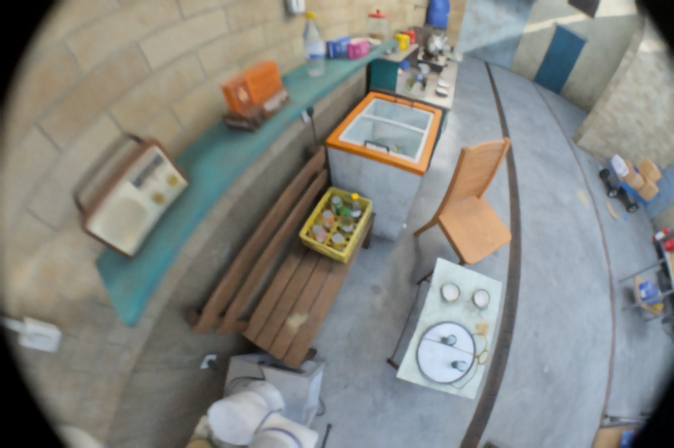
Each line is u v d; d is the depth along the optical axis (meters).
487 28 3.990
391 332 1.266
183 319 0.573
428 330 0.856
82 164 0.197
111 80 0.191
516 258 1.490
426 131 1.096
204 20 0.295
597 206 1.763
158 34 0.226
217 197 0.355
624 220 1.604
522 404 0.845
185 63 0.321
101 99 0.189
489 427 0.807
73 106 0.141
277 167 0.851
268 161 0.781
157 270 0.262
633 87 1.032
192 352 0.639
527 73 4.363
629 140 1.609
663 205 1.204
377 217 1.391
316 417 0.961
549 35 3.011
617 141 1.830
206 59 0.364
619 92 1.301
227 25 0.355
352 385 1.083
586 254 1.421
